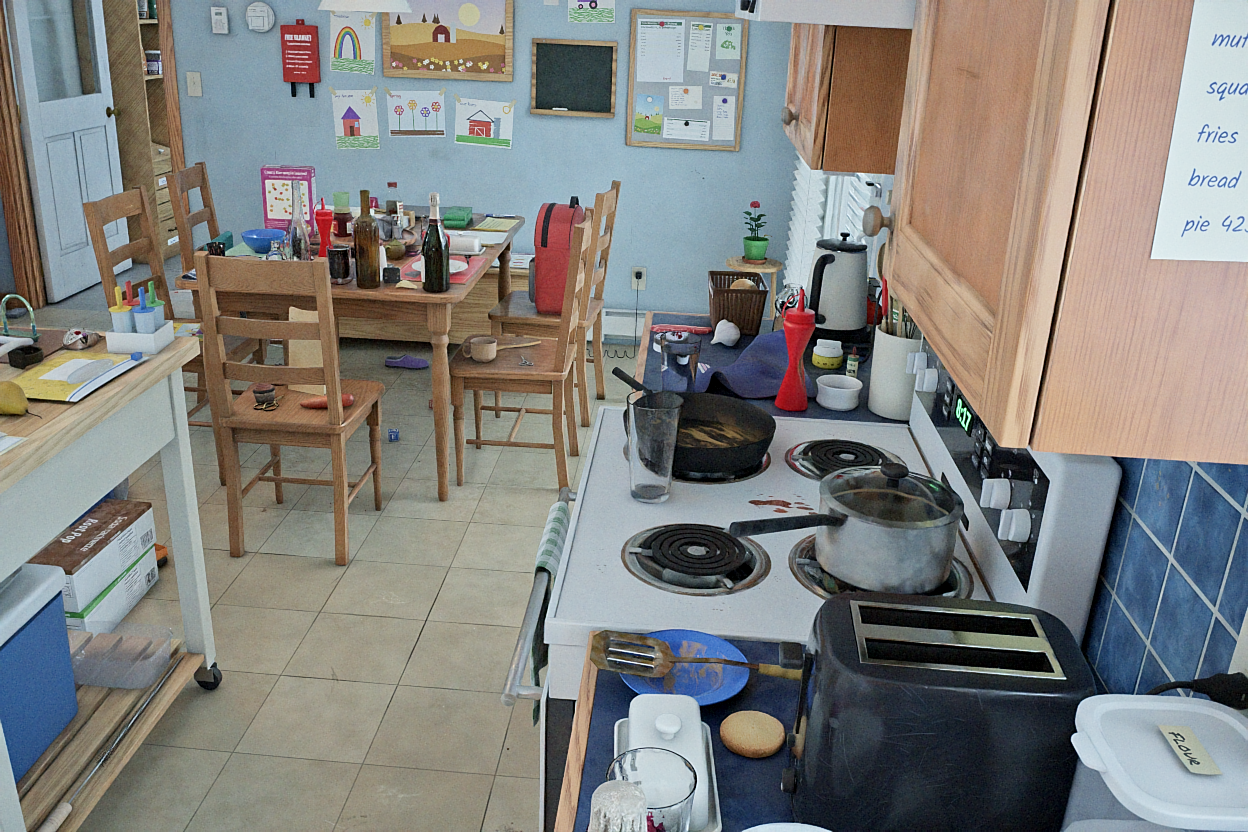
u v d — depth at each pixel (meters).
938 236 0.909
